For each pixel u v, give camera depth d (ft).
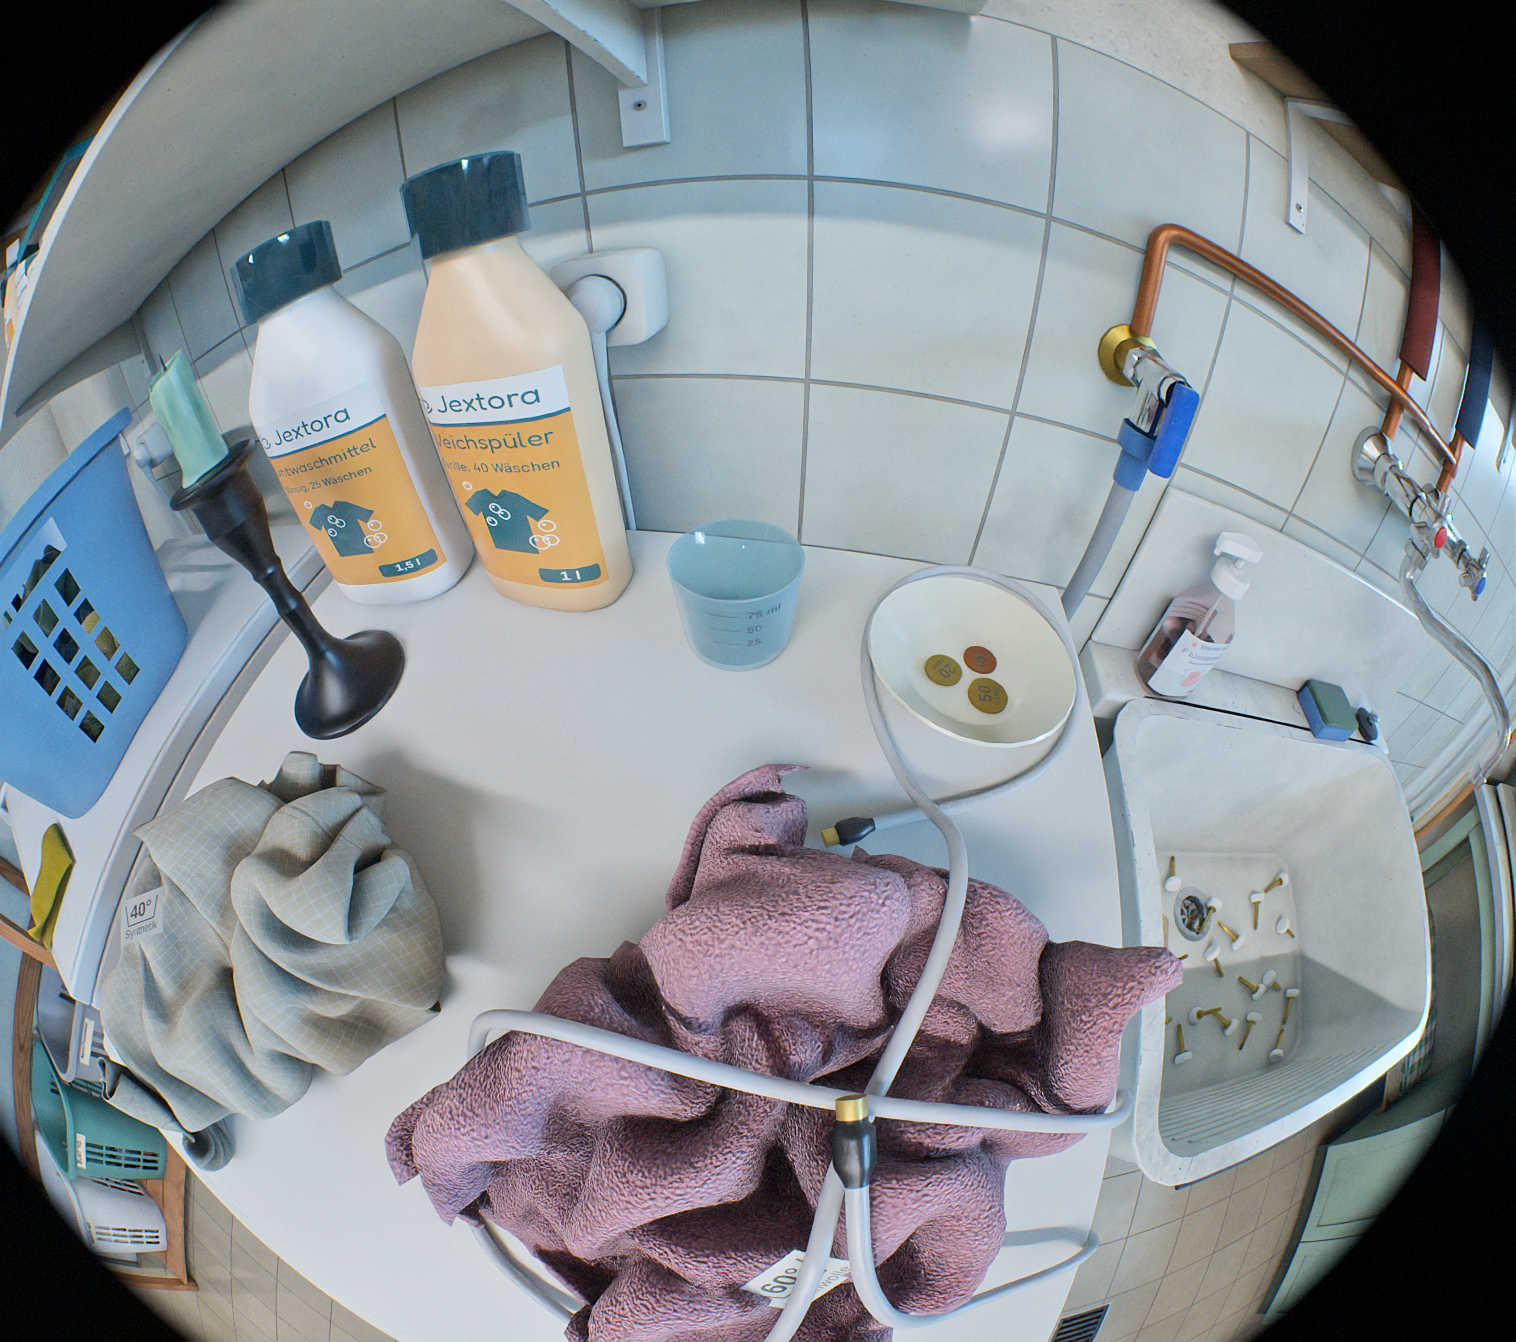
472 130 0.637
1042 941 0.494
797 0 0.348
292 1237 0.277
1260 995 1.131
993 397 0.996
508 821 0.802
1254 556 0.851
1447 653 0.638
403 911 0.558
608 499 0.945
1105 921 0.627
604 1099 0.393
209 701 1.084
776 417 1.186
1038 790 0.785
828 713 0.909
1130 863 1.039
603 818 0.803
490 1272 0.338
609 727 0.912
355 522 0.951
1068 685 0.827
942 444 1.129
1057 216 0.615
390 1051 0.552
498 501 0.887
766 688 0.950
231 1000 0.429
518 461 0.804
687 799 0.819
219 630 1.197
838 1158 0.317
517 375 0.679
